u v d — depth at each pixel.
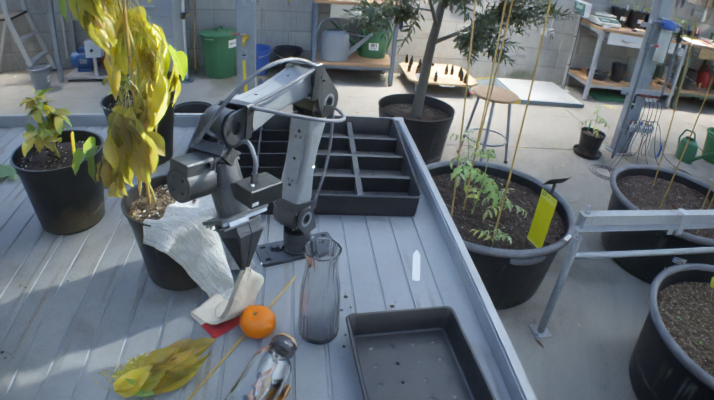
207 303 0.959
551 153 3.659
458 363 0.886
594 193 3.148
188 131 1.690
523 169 3.368
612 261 2.487
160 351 0.749
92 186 1.108
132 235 1.146
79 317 0.897
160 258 0.936
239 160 1.473
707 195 2.314
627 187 2.566
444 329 0.959
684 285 1.844
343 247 1.185
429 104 3.271
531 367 1.832
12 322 0.859
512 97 3.163
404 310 0.932
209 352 0.866
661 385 1.547
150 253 0.935
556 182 1.857
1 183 1.295
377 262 1.142
